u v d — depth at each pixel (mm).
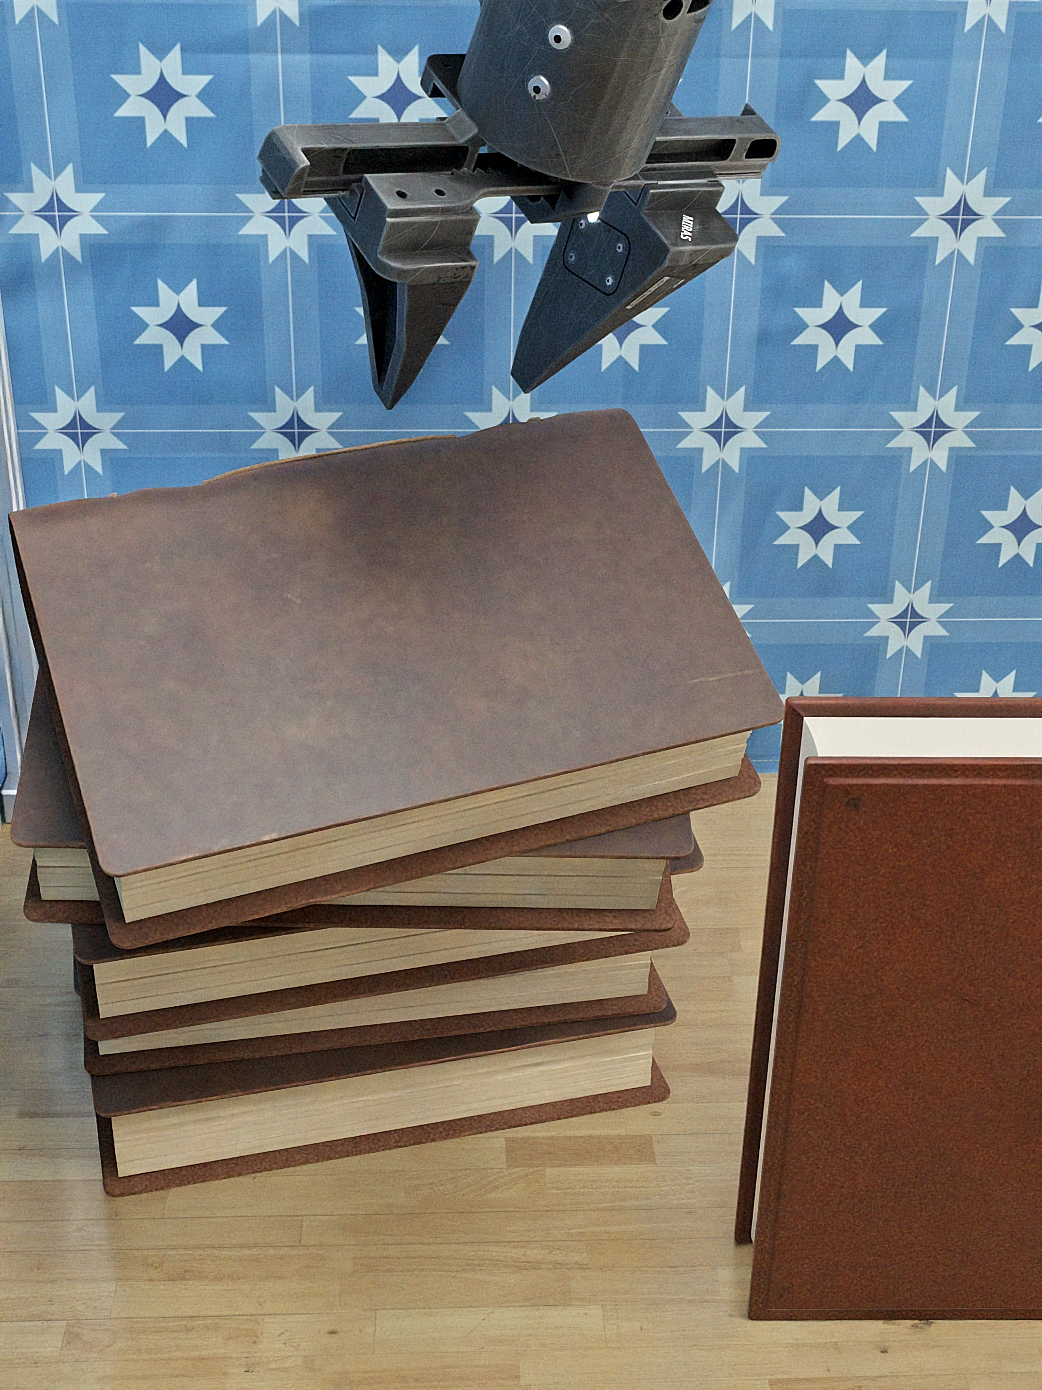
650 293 552
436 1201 640
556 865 583
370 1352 581
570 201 506
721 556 845
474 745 540
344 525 584
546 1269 613
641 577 586
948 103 753
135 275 771
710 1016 733
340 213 496
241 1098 642
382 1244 622
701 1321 594
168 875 525
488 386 801
